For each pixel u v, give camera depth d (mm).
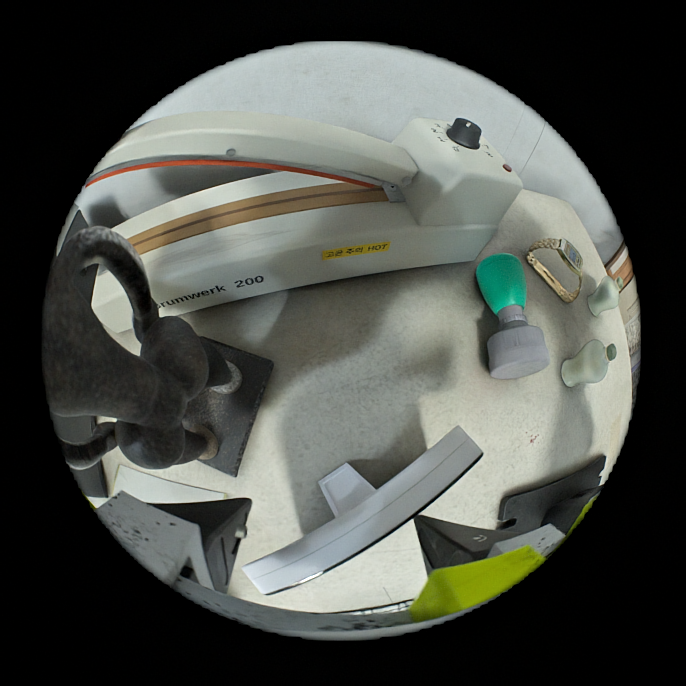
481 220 182
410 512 83
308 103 190
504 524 172
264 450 185
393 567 161
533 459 191
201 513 71
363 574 158
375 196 184
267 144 117
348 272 213
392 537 170
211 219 171
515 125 207
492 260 203
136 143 78
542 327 230
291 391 199
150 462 89
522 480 185
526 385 211
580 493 158
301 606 143
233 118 106
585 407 207
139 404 78
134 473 165
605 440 195
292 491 178
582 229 296
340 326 217
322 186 184
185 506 72
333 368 206
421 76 161
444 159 144
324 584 154
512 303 194
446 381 208
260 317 215
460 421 199
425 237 189
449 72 146
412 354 213
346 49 124
